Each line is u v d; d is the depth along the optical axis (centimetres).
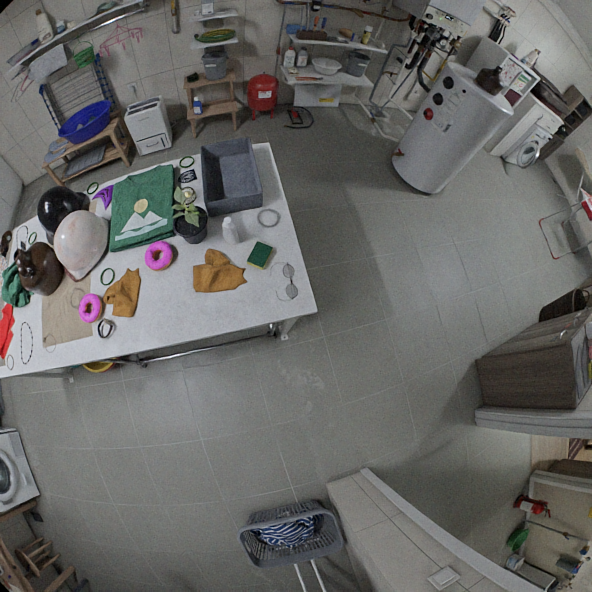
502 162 262.1
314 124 212.9
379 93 220.1
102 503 105.2
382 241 187.8
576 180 259.8
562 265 235.0
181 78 151.4
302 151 200.5
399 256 186.8
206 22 105.3
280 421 146.1
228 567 108.3
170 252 78.3
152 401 136.4
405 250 189.2
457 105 117.2
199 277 79.2
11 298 57.2
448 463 151.2
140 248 80.0
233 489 129.5
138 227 78.9
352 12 117.6
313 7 104.3
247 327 79.3
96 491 107.4
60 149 122.5
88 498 103.1
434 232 199.1
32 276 56.2
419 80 153.8
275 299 82.7
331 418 150.8
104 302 73.2
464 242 203.0
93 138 128.6
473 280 194.0
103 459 117.3
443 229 202.0
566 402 89.0
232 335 155.3
